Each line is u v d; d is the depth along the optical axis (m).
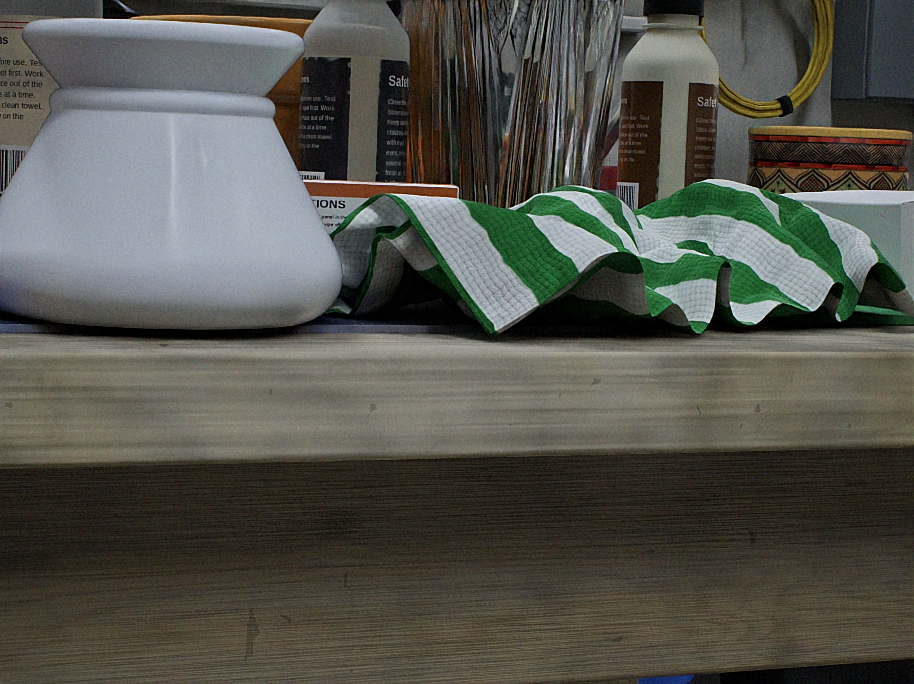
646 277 0.860
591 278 0.795
